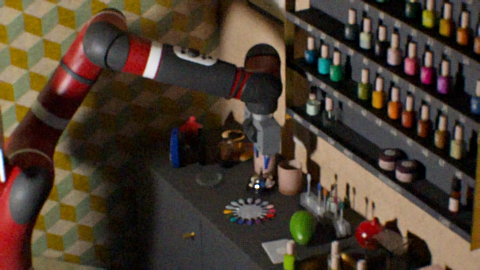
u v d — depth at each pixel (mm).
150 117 3659
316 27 2992
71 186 3614
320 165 3314
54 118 3125
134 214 3766
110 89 3553
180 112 3705
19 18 3321
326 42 3102
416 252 2993
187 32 3608
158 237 3533
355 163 3150
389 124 2787
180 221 3357
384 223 3094
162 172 3414
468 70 2609
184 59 2933
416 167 2833
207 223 3187
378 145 3001
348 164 3182
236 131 3613
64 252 3692
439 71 2704
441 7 2640
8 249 3022
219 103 3764
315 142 3308
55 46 3410
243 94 2976
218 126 3664
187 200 3271
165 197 3411
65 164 3574
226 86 2959
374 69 2783
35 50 3383
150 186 3492
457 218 2686
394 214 3042
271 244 3063
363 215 3176
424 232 2941
